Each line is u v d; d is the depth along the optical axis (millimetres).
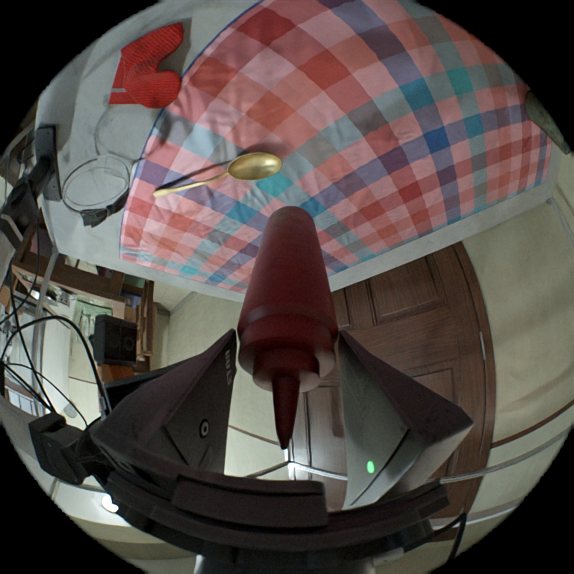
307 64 119
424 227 422
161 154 214
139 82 81
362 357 73
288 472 826
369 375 63
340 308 920
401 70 100
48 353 753
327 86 149
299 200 354
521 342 305
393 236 466
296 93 161
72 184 174
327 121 203
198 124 186
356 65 112
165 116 157
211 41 69
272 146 242
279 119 200
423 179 282
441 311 588
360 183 313
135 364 138
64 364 1214
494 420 291
